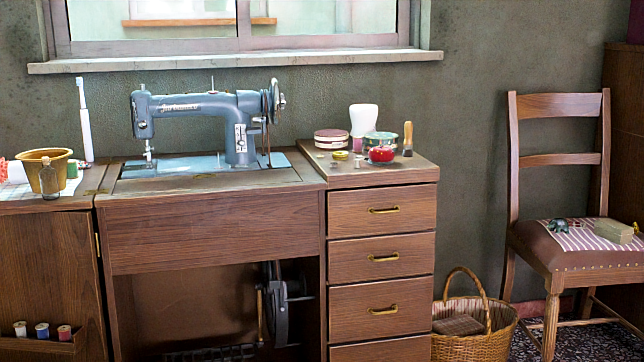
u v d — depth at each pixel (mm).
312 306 1790
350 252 1629
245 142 1711
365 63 2022
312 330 1819
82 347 1513
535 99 2133
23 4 1756
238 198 1543
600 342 2243
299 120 2023
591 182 2318
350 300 1666
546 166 2276
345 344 1705
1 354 1589
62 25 1881
